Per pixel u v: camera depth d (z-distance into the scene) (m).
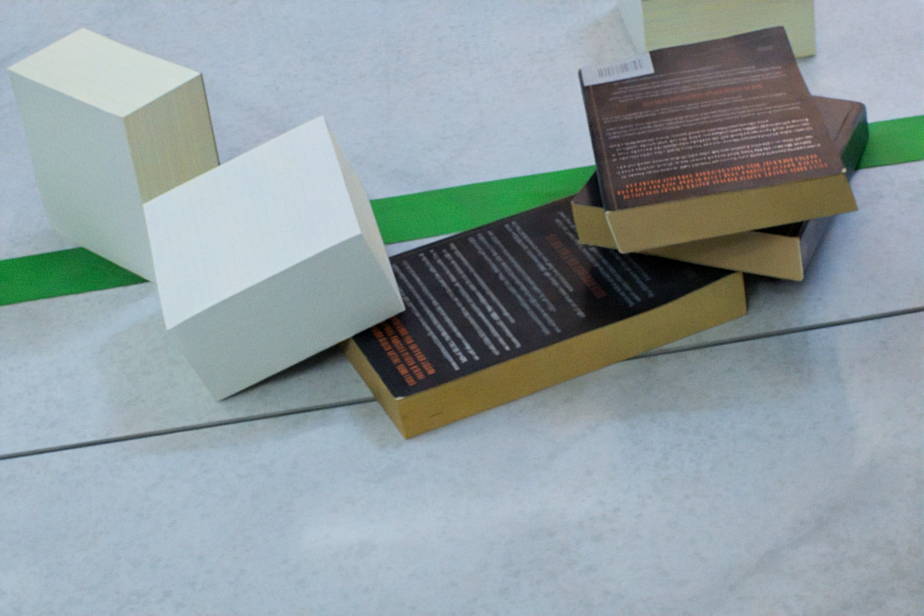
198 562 0.879
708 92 1.019
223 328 0.948
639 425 0.921
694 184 0.929
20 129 1.223
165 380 0.992
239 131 1.187
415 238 1.069
